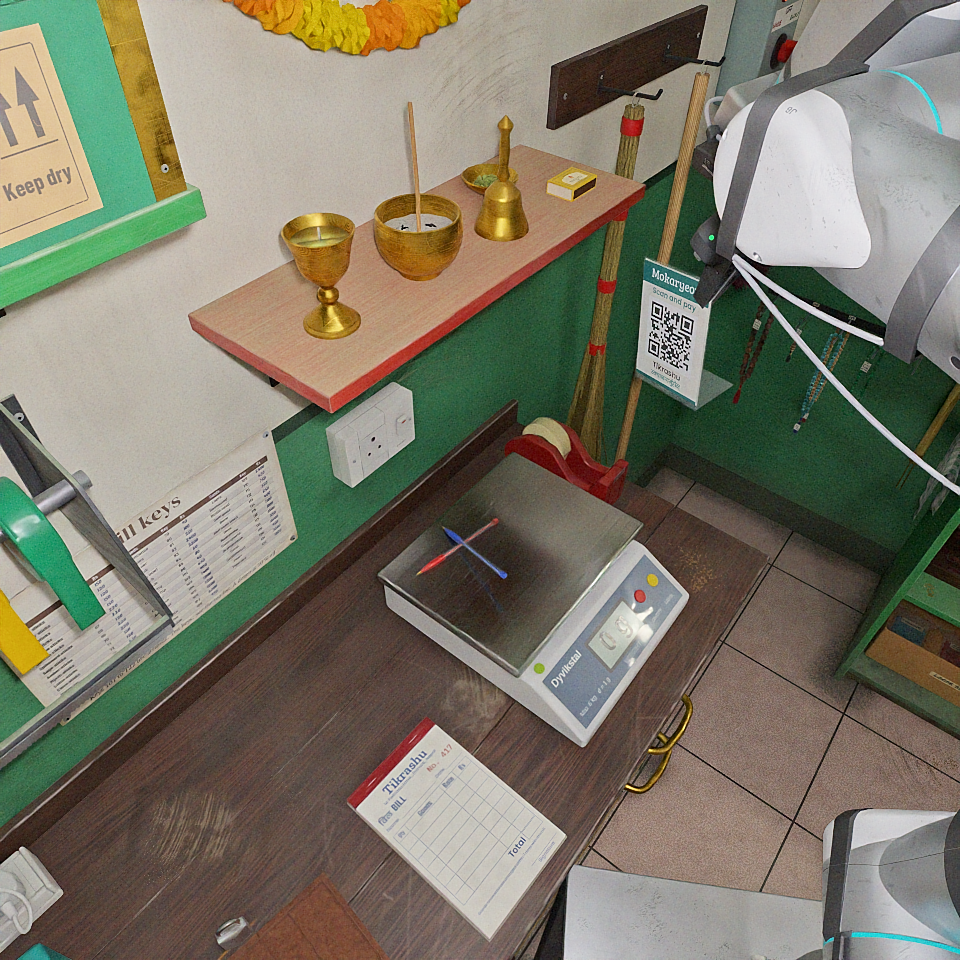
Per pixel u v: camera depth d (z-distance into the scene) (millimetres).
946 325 358
